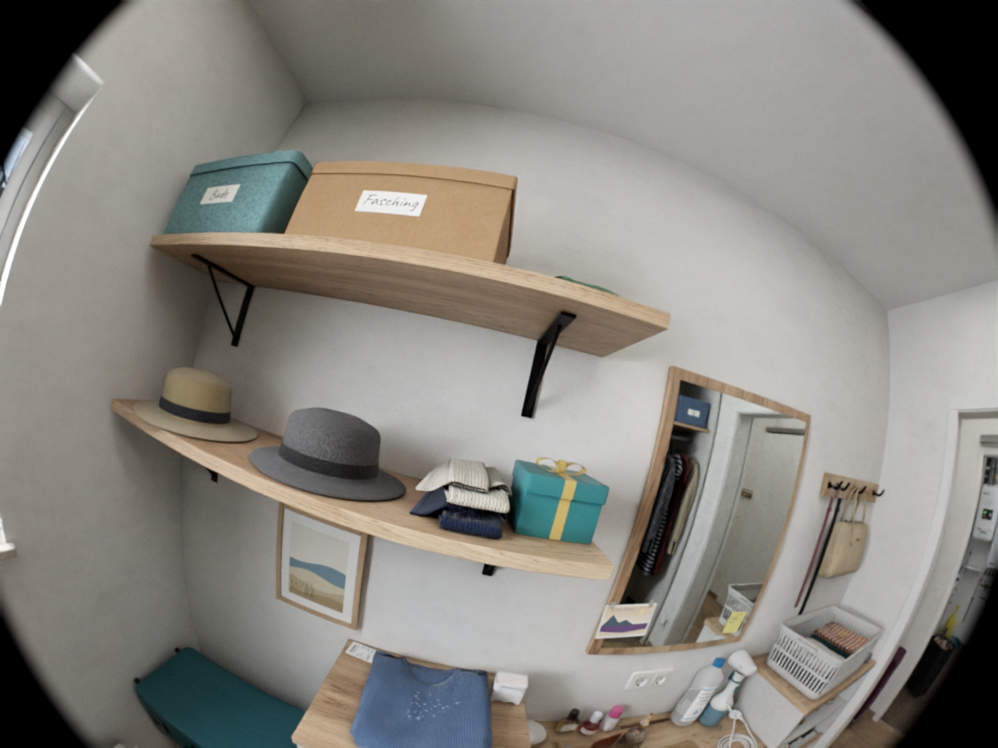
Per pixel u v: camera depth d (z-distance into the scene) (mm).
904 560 490
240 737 394
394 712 476
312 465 504
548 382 768
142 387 553
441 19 474
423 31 516
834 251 778
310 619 729
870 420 795
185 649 587
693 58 418
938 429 469
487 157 789
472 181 479
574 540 534
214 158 553
